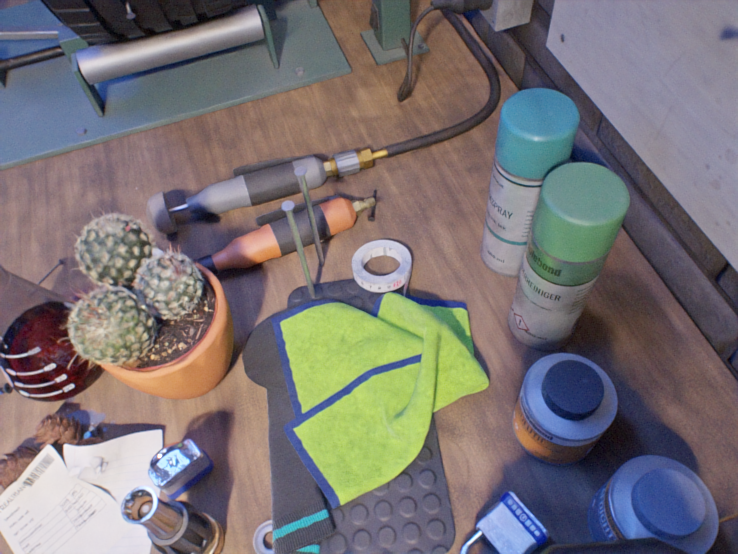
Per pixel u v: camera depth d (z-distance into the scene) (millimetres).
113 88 859
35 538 533
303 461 538
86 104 843
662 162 564
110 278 503
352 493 519
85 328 458
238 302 655
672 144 543
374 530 512
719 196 507
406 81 827
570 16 634
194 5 679
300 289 652
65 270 696
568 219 438
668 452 535
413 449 527
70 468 532
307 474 534
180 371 498
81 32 644
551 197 448
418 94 820
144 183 764
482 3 728
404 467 529
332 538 511
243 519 529
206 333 510
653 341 594
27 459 543
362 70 857
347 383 579
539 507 517
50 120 830
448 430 560
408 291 641
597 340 599
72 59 775
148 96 843
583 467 533
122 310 469
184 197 746
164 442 573
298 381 583
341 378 582
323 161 731
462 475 536
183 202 742
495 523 493
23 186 777
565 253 465
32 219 744
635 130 588
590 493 520
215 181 757
